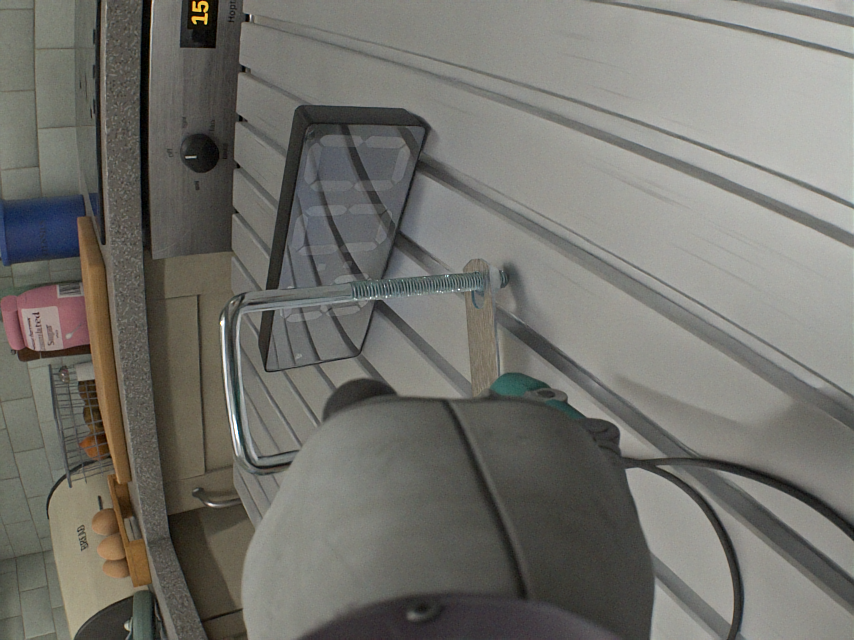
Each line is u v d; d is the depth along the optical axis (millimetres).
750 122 167
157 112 632
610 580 81
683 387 201
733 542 189
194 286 796
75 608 1088
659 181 198
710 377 191
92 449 1222
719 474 205
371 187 314
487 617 62
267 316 353
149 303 772
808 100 151
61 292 1024
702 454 197
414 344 349
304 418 515
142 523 886
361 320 382
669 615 214
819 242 155
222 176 706
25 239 1006
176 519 998
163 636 1067
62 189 1150
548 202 244
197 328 826
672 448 216
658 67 191
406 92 319
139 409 785
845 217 158
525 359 269
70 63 1049
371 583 75
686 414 201
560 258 243
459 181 311
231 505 946
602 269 231
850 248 148
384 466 90
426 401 106
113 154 626
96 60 615
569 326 243
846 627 154
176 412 868
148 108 629
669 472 207
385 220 335
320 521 86
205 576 908
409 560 76
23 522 1424
